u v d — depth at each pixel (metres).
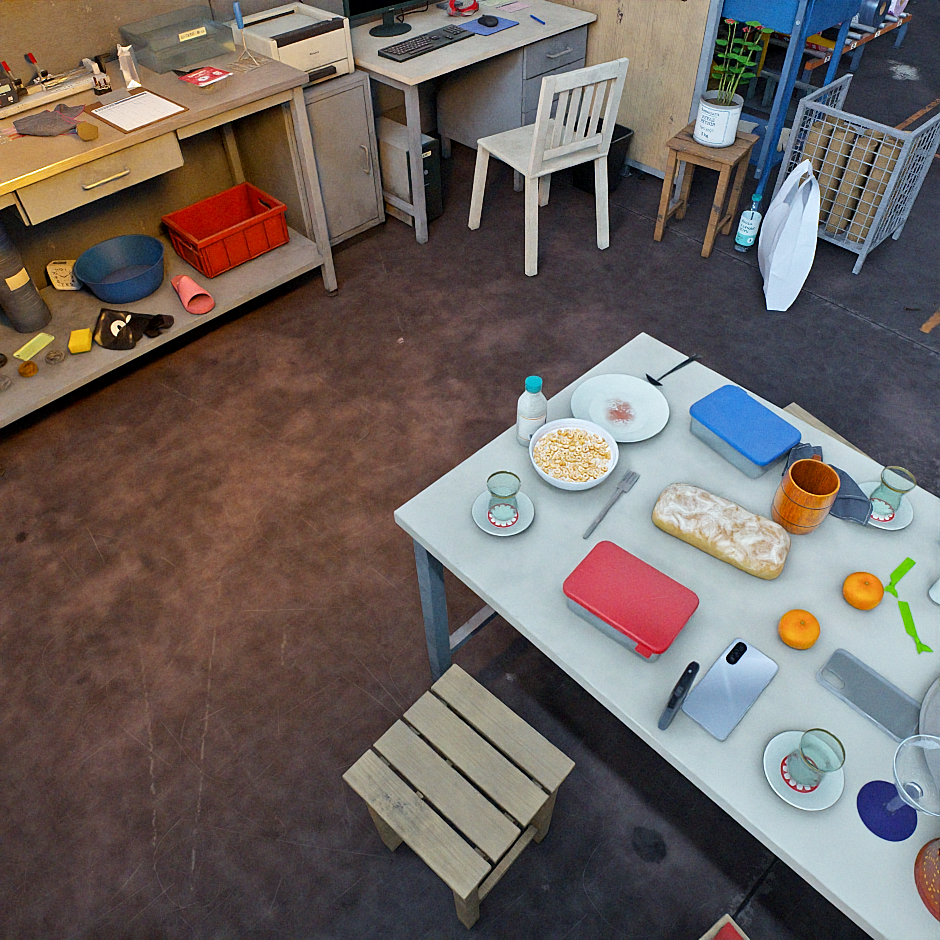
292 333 2.882
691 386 1.536
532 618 1.174
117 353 2.511
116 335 2.574
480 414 2.550
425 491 1.358
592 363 2.720
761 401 1.502
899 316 2.887
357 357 2.773
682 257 3.192
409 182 3.209
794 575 1.216
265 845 1.623
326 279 2.978
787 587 1.201
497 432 2.489
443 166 3.819
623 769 1.724
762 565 1.187
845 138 2.863
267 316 2.963
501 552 1.262
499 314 2.935
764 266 2.899
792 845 0.934
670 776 1.709
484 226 3.396
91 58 2.501
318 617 2.022
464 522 1.308
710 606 1.181
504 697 1.854
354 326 2.903
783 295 2.872
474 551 1.265
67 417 2.589
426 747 1.315
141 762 1.754
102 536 2.225
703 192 3.585
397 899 1.545
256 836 1.637
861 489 1.319
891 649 1.119
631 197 3.559
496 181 3.694
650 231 3.342
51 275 2.741
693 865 1.576
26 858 1.602
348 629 1.995
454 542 1.279
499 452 1.420
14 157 2.027
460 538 1.284
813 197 2.647
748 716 1.055
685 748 1.026
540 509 1.324
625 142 3.392
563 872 1.575
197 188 3.066
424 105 3.677
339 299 3.029
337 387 2.661
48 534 2.234
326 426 2.527
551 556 1.254
